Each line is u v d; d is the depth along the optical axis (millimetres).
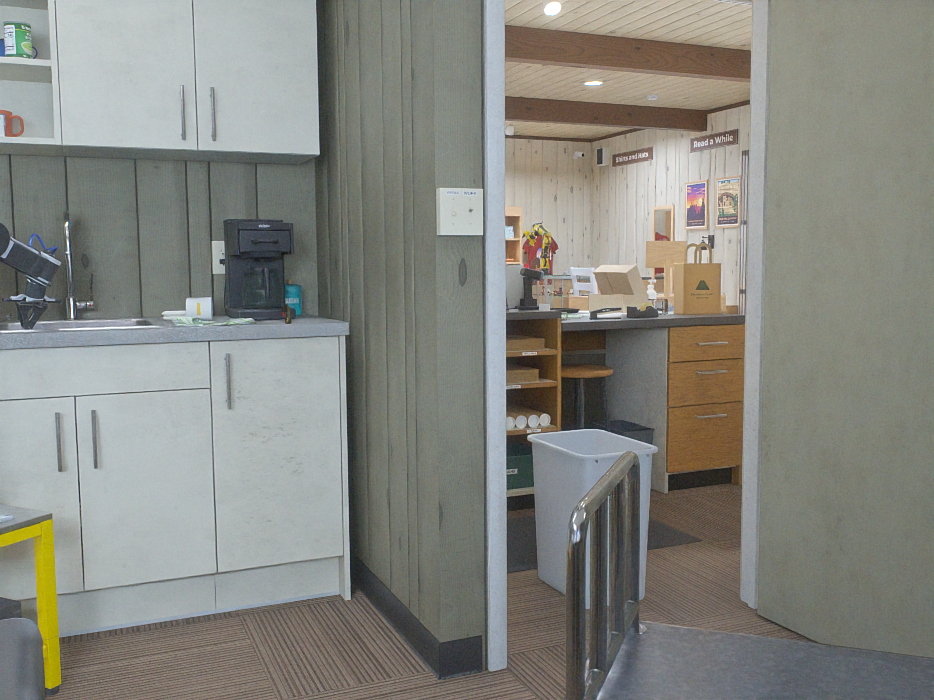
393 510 2687
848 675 1744
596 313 4123
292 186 3344
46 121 2980
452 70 2251
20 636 178
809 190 2514
